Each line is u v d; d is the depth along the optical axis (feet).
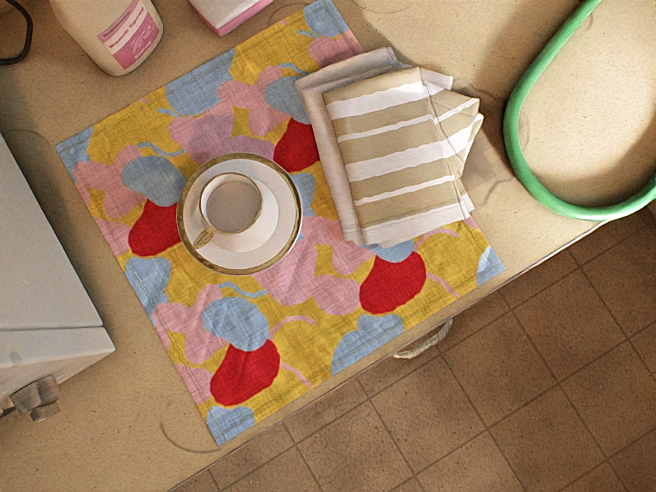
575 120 2.164
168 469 1.981
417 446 4.828
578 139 2.153
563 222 2.108
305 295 2.064
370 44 2.207
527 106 2.172
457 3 2.232
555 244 2.096
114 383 2.022
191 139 2.147
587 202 2.119
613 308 4.997
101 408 2.009
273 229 2.022
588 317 4.986
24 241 1.763
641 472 4.801
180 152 2.140
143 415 2.006
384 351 2.039
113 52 2.007
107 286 2.071
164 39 2.208
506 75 2.189
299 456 4.815
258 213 1.837
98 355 1.877
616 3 2.233
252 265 2.004
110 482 1.974
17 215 1.823
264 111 2.164
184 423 2.003
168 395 2.016
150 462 1.984
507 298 5.008
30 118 2.161
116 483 1.974
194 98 2.171
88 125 2.158
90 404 2.011
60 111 2.166
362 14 2.224
